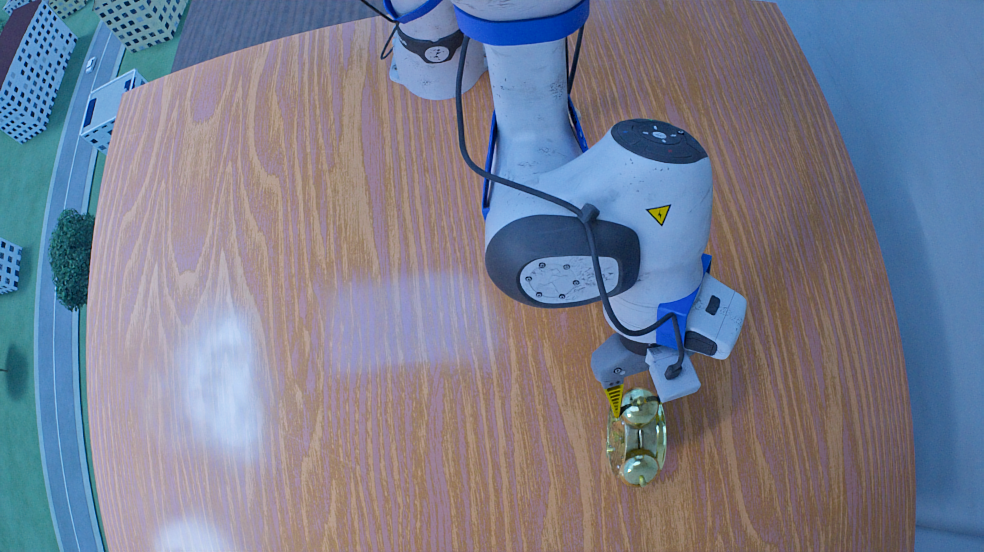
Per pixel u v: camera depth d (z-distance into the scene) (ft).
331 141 2.546
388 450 2.151
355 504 2.083
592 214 1.015
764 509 2.058
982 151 2.213
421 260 2.376
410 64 2.411
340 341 2.277
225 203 2.460
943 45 2.305
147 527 1.991
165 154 2.553
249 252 2.388
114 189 2.502
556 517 2.076
